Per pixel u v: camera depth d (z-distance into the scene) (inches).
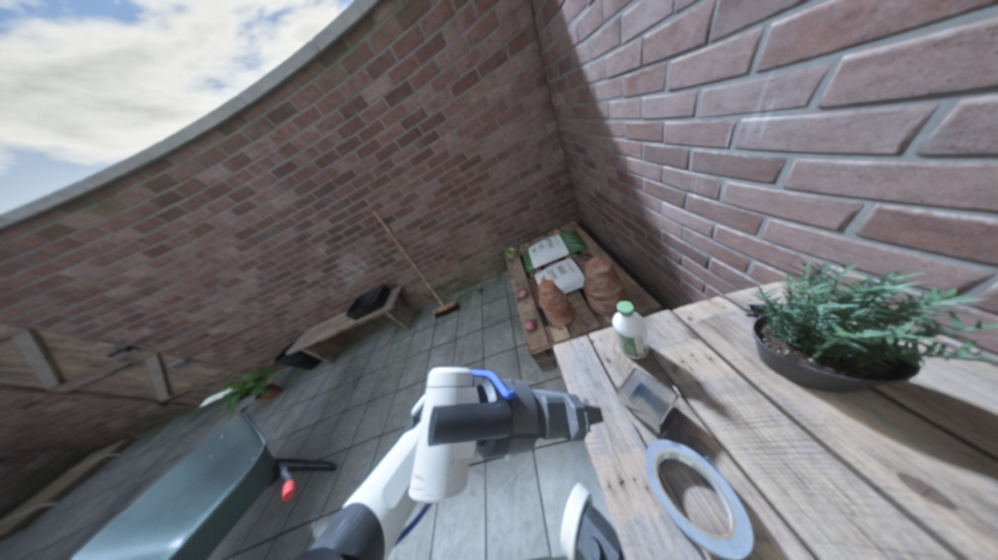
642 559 15.89
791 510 15.29
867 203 17.42
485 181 74.84
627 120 34.99
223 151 66.39
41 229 77.77
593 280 44.91
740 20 19.23
